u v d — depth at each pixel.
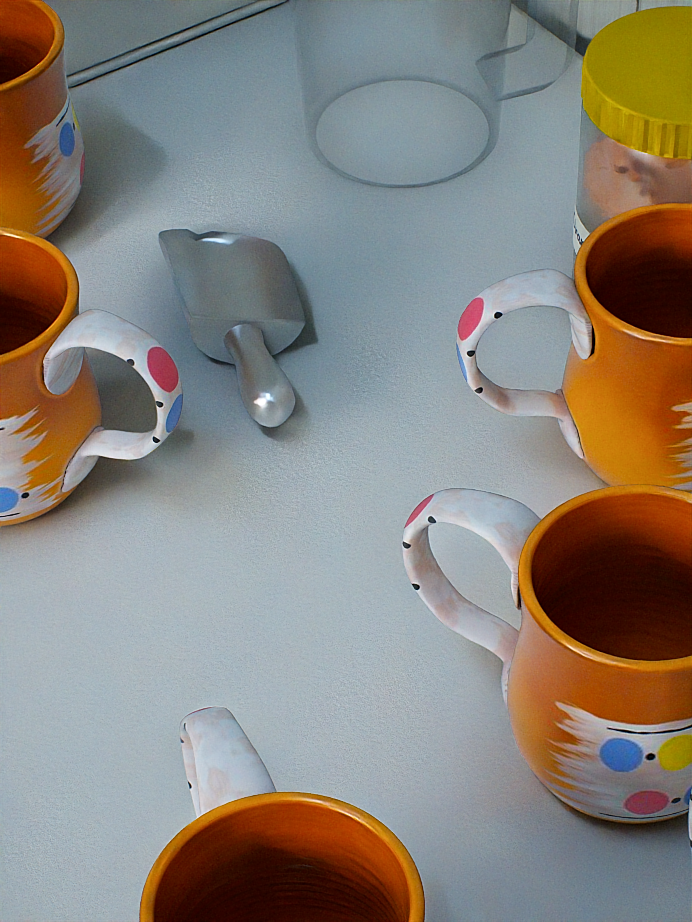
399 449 1.023
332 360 1.065
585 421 0.968
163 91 1.217
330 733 0.912
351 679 0.931
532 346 1.069
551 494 1.001
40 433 0.951
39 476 0.962
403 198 1.148
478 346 1.070
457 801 0.887
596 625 0.909
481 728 0.911
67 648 0.946
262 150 1.179
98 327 0.919
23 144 1.072
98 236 1.134
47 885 0.864
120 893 0.861
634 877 0.860
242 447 1.027
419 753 0.904
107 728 0.916
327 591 0.965
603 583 0.889
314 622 0.953
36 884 0.865
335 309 1.091
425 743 0.907
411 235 1.128
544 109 1.197
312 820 0.764
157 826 0.882
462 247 1.120
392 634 0.947
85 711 0.923
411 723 0.914
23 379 0.929
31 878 0.867
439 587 0.887
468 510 0.843
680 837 0.872
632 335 0.918
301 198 1.150
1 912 0.856
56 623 0.956
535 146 1.175
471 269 1.108
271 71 1.227
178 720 0.918
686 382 0.928
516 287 0.930
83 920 0.853
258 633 0.949
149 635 0.950
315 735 0.911
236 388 1.054
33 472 0.959
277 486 1.009
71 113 1.101
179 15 1.232
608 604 0.901
